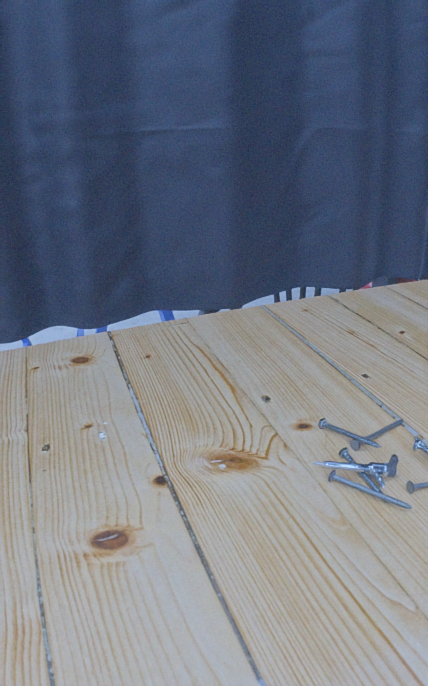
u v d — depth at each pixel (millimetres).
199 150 426
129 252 457
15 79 357
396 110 493
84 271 436
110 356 411
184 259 473
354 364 390
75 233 418
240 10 376
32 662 167
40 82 359
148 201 448
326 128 471
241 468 281
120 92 390
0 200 387
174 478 274
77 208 409
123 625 187
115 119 397
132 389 362
